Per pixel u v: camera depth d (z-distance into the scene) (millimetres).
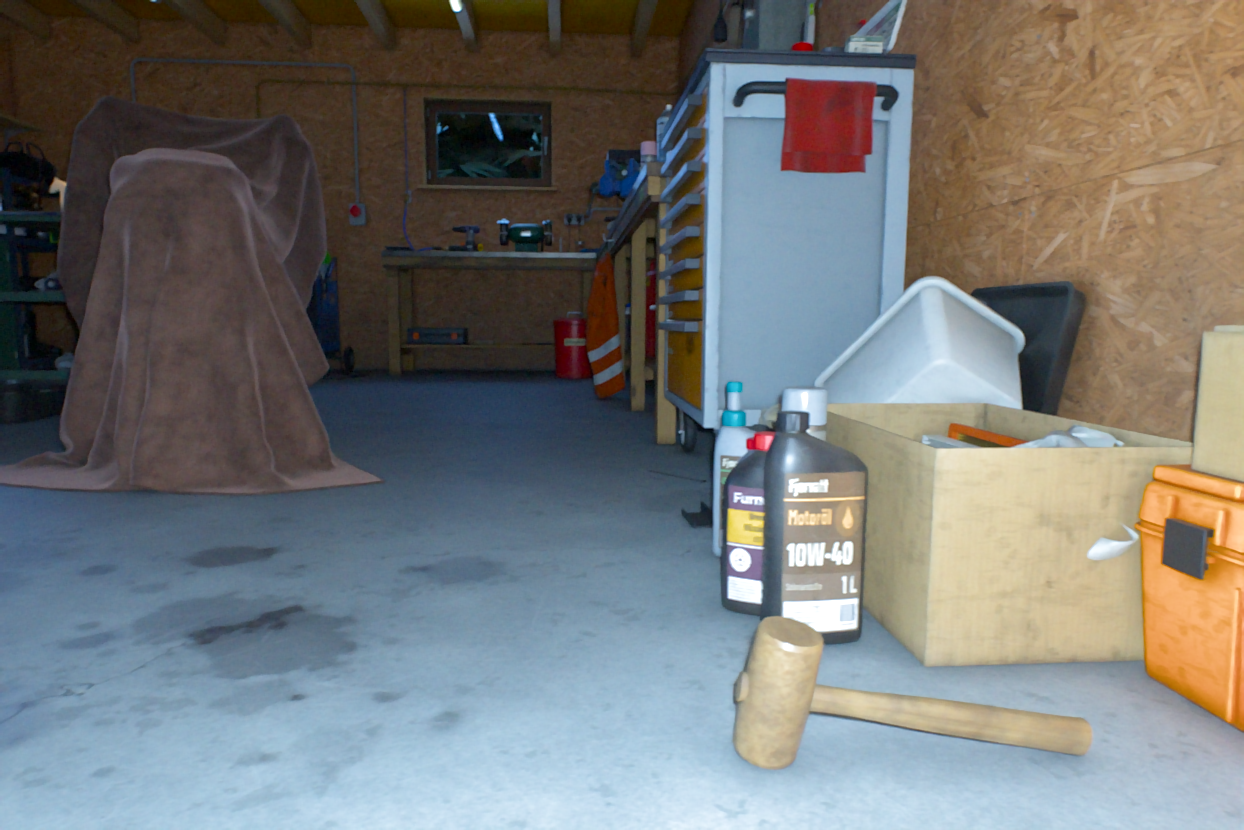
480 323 6237
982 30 1723
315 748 728
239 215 2028
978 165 1742
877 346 1539
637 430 2868
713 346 1736
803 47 2277
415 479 1962
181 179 1978
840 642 966
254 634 991
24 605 1087
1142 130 1251
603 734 755
